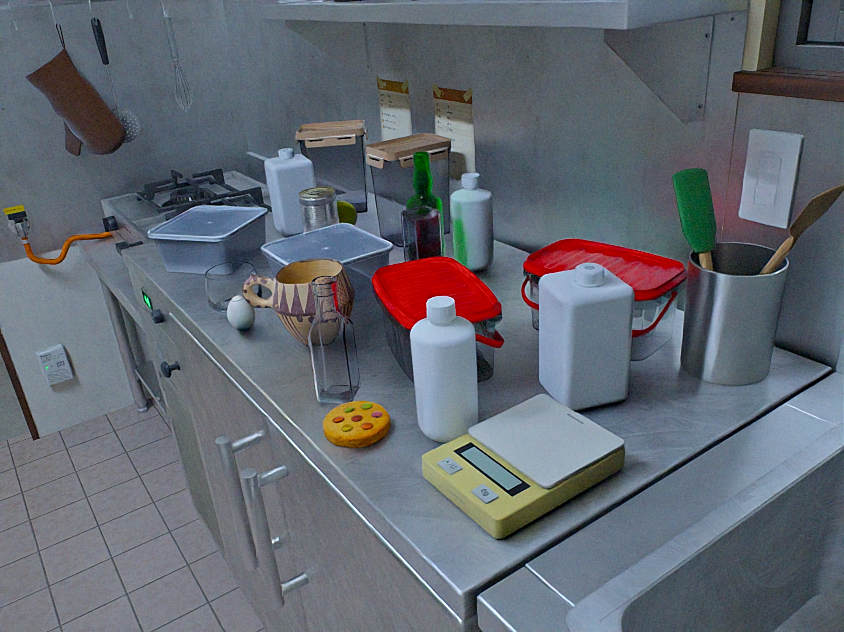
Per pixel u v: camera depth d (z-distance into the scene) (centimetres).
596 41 109.2
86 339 234.6
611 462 75.0
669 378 92.5
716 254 93.5
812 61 87.2
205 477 156.7
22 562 184.7
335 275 101.4
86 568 181.1
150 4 213.0
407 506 74.2
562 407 82.2
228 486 104.7
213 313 120.9
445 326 77.7
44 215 215.4
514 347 102.8
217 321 118.0
